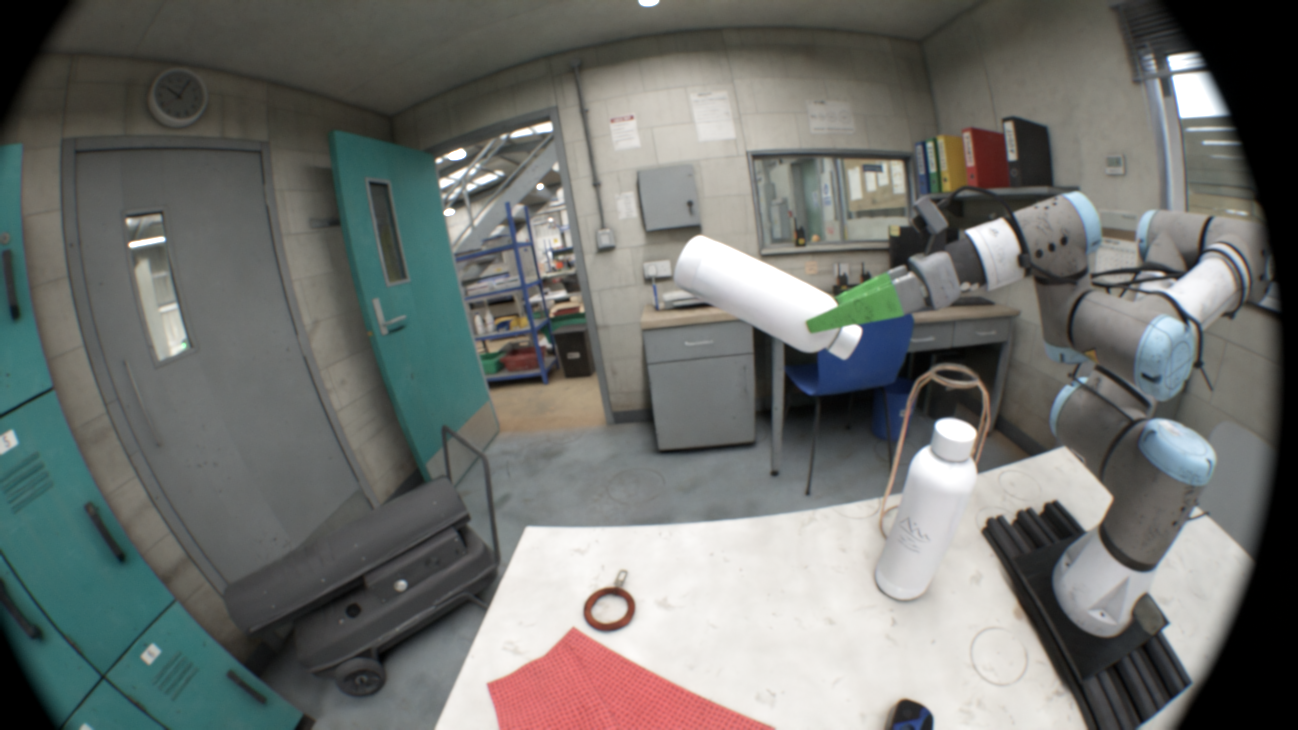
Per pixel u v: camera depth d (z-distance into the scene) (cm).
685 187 174.8
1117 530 12.0
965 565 29.5
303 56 86.8
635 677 29.4
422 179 180.2
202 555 67.5
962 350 170.0
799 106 155.6
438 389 190.8
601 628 35.5
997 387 130.1
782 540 43.8
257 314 106.7
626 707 26.3
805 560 39.6
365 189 136.4
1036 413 110.2
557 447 223.9
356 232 133.2
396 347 159.7
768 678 26.5
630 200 189.3
